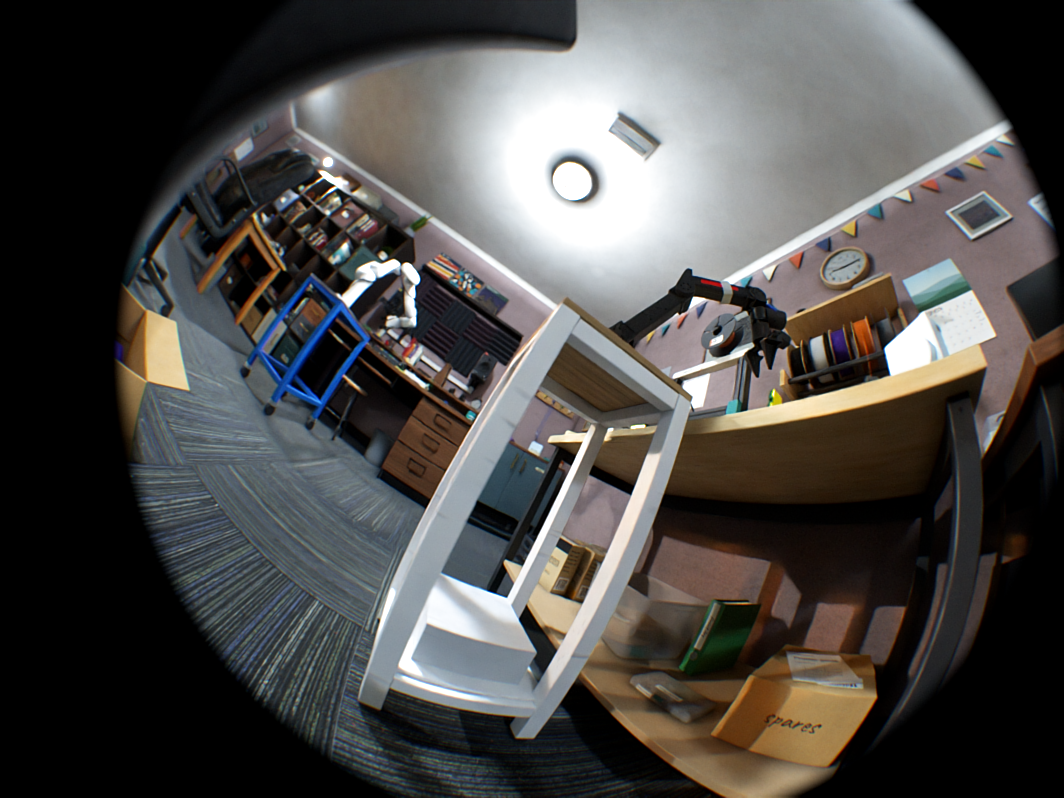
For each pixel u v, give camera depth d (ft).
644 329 2.232
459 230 8.919
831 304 2.654
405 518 3.595
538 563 1.824
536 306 10.193
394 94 4.214
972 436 0.279
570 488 2.164
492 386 8.581
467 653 0.779
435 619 0.833
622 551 1.228
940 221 1.382
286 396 3.662
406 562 1.335
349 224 5.848
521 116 4.689
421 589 0.723
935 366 0.502
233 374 1.800
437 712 0.457
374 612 1.076
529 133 5.060
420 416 5.344
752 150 3.661
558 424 9.360
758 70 2.272
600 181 5.677
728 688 0.870
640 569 3.519
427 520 1.537
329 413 5.568
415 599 0.689
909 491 1.040
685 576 2.852
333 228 5.927
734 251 5.723
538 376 1.279
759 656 1.309
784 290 4.494
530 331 9.796
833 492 1.588
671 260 6.789
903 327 1.903
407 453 4.960
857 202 3.149
